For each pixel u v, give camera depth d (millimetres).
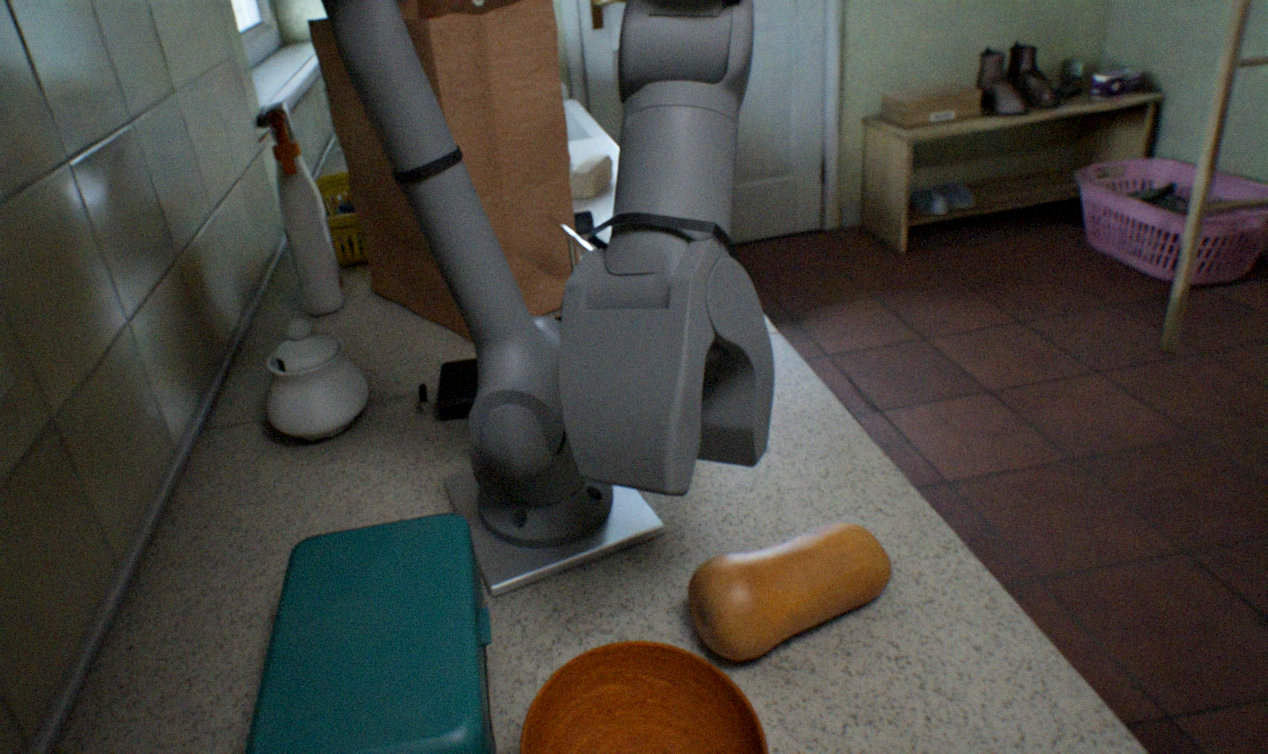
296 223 966
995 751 411
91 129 696
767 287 2847
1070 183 3008
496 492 609
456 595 461
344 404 741
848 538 495
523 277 916
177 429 770
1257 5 2444
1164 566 1546
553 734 420
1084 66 2946
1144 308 2378
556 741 419
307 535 639
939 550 535
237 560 623
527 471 537
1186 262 2048
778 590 466
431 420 765
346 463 720
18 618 490
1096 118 3044
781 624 460
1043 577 1562
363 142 915
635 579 549
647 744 429
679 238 405
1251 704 1284
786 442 660
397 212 920
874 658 469
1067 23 2992
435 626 442
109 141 727
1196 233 2014
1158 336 2239
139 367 711
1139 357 2163
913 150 3132
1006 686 442
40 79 624
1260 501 1657
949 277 2723
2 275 533
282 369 778
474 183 821
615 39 2867
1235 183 2531
